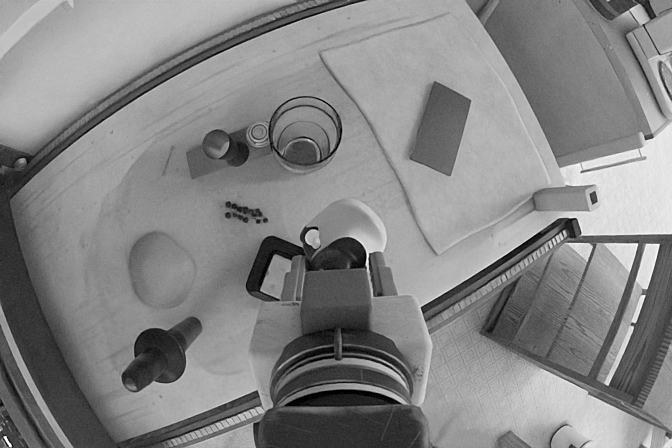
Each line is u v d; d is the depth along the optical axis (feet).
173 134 1.800
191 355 1.810
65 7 0.487
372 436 0.384
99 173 1.740
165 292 1.723
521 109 2.057
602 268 3.540
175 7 1.565
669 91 1.936
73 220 1.717
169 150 1.797
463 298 2.086
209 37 2.068
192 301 1.814
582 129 2.940
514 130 2.040
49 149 1.742
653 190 5.586
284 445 0.375
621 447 5.602
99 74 1.698
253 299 1.854
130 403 1.754
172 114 1.797
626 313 3.622
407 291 1.954
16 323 1.348
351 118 1.918
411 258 1.957
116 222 1.757
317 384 0.444
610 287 3.564
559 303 4.239
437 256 1.975
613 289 3.574
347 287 0.559
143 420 1.762
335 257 0.872
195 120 1.814
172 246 1.764
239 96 1.844
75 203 1.718
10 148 1.480
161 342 1.226
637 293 3.655
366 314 0.512
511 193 2.032
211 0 1.683
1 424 2.008
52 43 1.142
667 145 5.741
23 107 1.378
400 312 0.605
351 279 0.579
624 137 2.486
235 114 1.841
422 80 1.966
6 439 1.964
